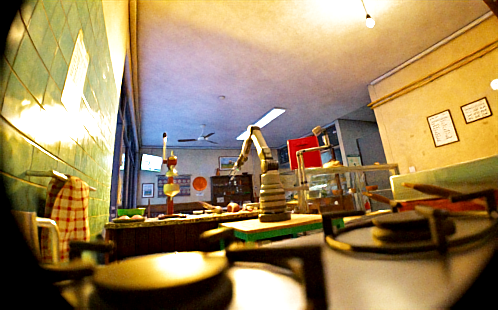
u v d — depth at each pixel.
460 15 2.471
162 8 2.110
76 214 0.618
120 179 2.751
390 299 0.102
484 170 0.340
